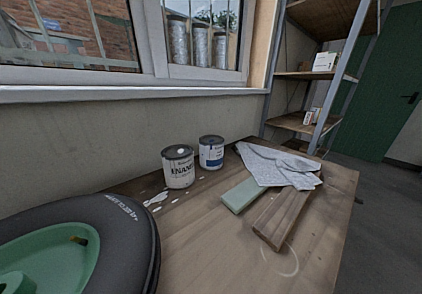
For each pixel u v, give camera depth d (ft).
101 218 0.863
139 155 1.705
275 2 2.445
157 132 1.761
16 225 0.801
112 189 1.475
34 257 0.764
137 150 1.668
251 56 3.055
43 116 1.092
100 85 1.592
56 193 1.300
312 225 1.163
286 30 2.897
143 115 1.582
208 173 1.788
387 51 5.764
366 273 2.812
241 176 1.752
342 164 6.772
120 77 1.687
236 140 3.021
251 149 2.421
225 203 1.317
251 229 1.115
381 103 6.275
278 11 2.531
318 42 4.162
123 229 0.788
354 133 7.196
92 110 1.274
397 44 5.550
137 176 1.778
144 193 1.436
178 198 1.389
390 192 5.041
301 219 1.213
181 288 0.783
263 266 0.890
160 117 1.722
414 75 5.480
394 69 5.769
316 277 0.847
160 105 1.673
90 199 0.977
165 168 1.419
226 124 2.615
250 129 3.260
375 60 6.049
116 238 0.744
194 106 2.002
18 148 1.062
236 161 2.087
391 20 5.490
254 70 3.087
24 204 1.184
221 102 2.336
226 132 2.695
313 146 2.686
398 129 6.145
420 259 3.075
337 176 1.815
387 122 6.310
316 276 0.851
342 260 3.010
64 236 0.839
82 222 0.871
